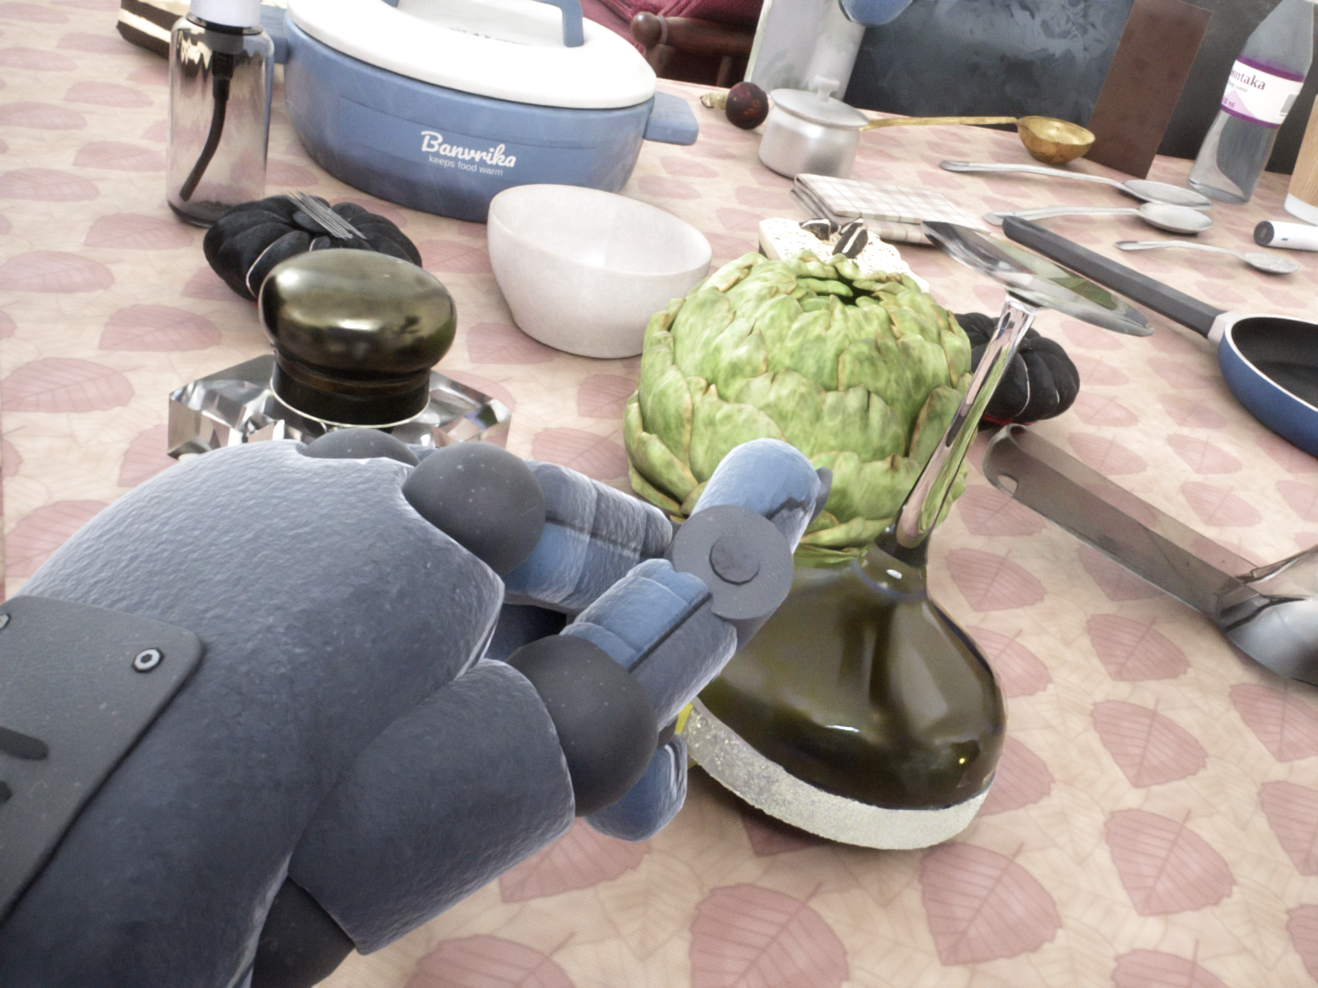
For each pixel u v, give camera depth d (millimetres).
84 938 123
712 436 422
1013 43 1566
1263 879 390
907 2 368
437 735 146
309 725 138
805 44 1795
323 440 169
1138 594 523
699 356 432
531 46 663
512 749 150
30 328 470
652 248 622
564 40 711
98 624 144
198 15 539
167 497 162
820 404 417
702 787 359
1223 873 387
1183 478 638
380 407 370
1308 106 1513
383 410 371
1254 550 589
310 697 140
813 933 324
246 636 142
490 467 161
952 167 1055
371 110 633
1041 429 643
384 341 354
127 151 635
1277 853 402
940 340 454
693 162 882
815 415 417
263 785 134
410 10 687
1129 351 785
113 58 744
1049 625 483
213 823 131
